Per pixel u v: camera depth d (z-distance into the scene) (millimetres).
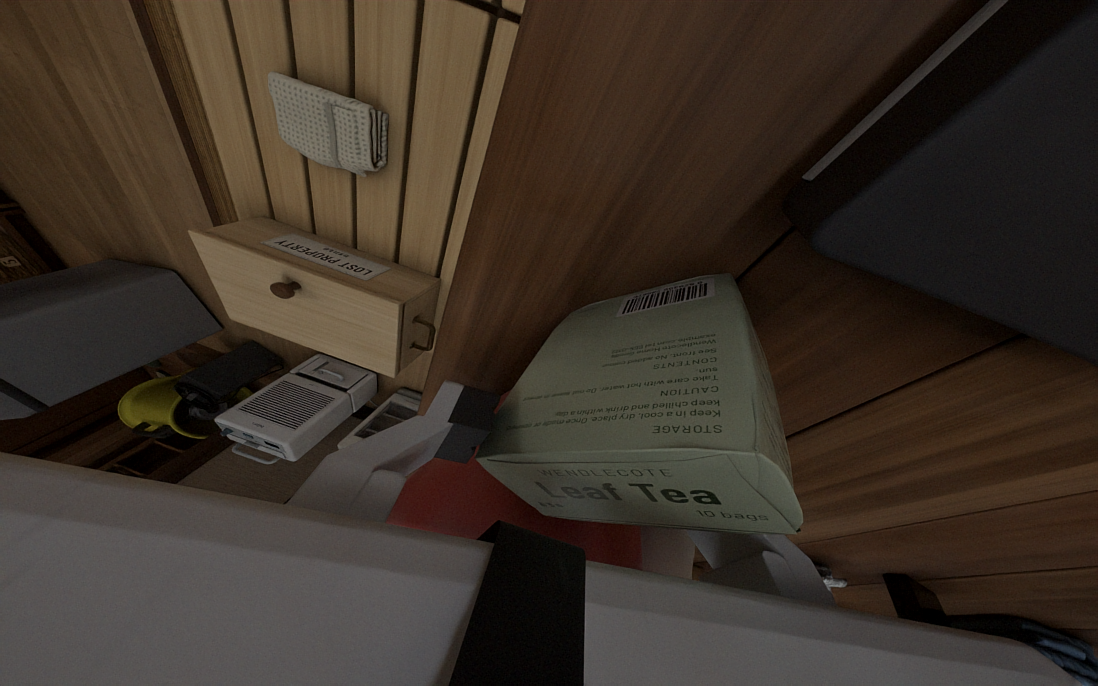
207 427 1804
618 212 112
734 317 88
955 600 235
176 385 1485
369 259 517
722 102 87
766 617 57
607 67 88
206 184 1045
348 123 367
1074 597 196
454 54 327
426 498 119
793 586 72
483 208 124
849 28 73
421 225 469
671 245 116
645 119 93
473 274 146
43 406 1170
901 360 123
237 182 499
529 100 97
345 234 515
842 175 72
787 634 55
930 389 128
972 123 52
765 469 57
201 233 454
